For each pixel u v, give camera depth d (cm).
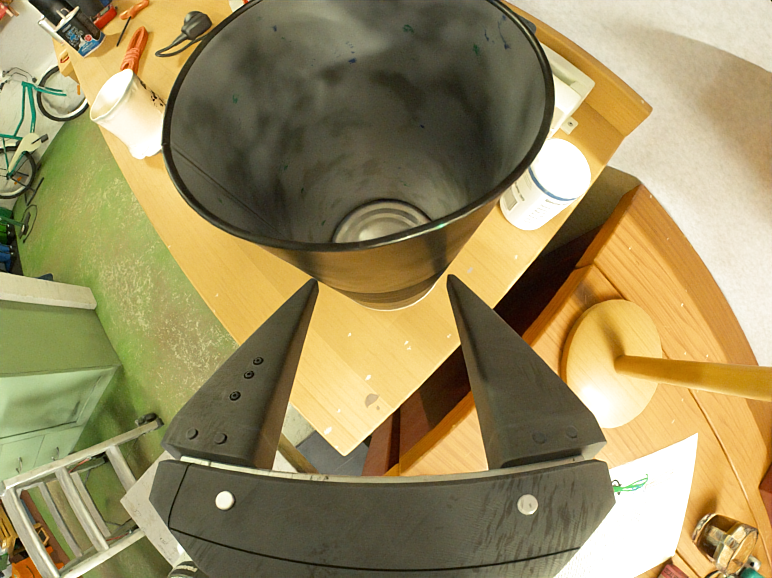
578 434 8.2
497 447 8.7
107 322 124.1
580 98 21.5
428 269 10.0
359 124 15.2
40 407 78.0
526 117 6.8
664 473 24.0
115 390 119.5
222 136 8.8
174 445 8.3
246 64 8.2
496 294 24.5
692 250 27.1
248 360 12.1
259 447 9.0
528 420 8.9
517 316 52.5
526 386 10.2
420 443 30.4
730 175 17.2
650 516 23.4
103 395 119.8
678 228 27.6
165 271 124.2
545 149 17.3
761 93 9.3
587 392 25.1
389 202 25.6
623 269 27.7
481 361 11.6
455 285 16.8
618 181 32.5
